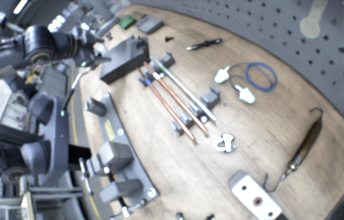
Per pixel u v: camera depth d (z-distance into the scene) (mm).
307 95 223
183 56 389
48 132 420
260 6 195
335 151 154
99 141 382
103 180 323
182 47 407
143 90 391
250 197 144
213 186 235
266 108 254
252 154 232
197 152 272
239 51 329
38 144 322
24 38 108
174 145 295
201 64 354
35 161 272
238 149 246
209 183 240
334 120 175
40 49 134
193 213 224
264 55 299
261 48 309
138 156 315
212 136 274
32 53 124
